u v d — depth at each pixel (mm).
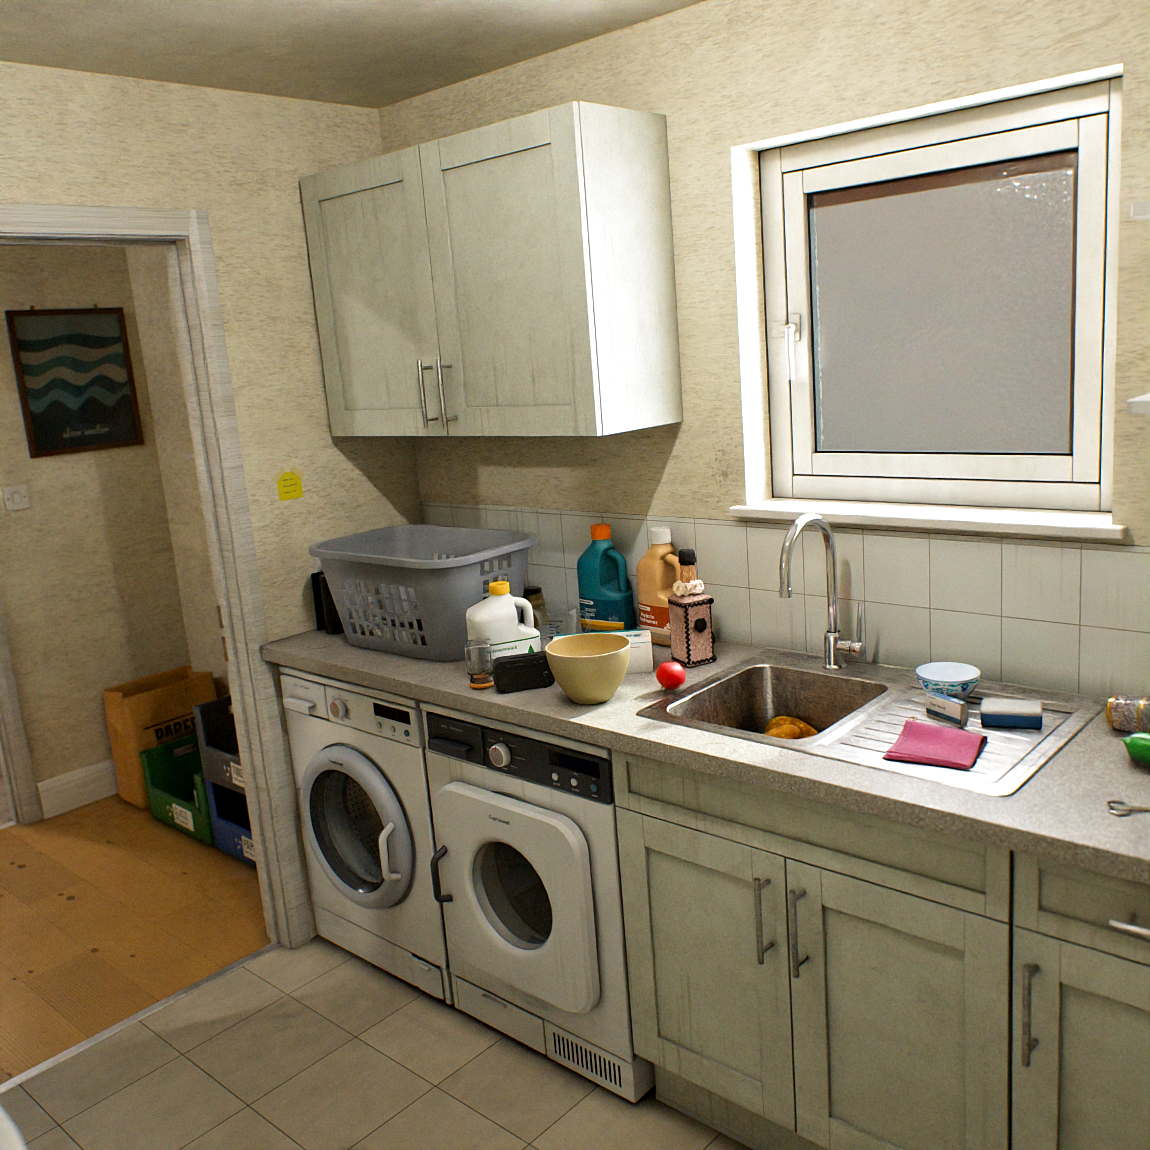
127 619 4379
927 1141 1853
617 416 2414
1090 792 1670
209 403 2787
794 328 2449
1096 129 1981
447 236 2558
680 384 2578
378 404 2878
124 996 2941
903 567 2284
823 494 2515
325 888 3060
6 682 4036
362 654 2777
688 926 2131
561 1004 2377
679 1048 2209
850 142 2297
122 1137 2396
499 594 2488
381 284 2768
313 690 2877
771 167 2433
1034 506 2194
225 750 3785
